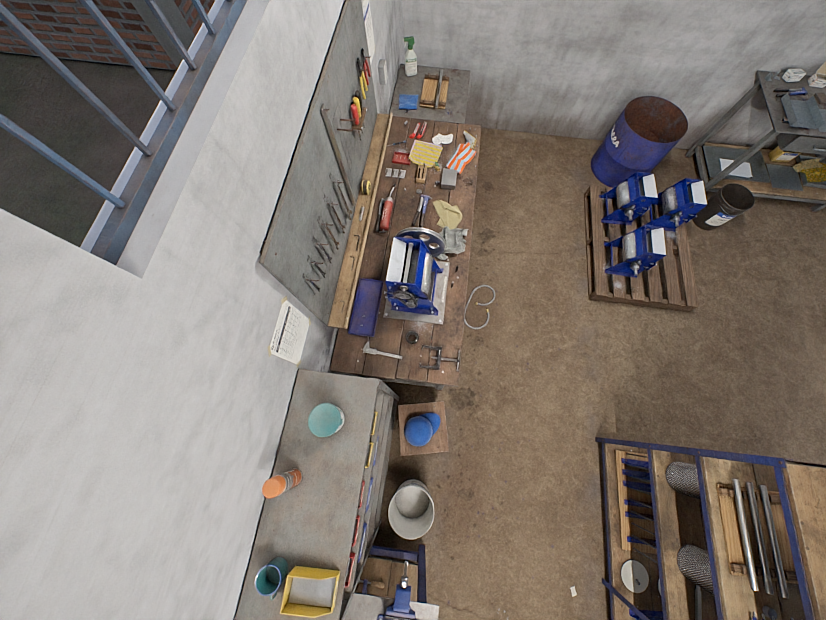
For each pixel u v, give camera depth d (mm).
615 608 2068
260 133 925
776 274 3038
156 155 674
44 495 493
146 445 667
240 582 1126
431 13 2636
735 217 3244
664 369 2724
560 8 2500
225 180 805
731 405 2634
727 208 2887
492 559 2262
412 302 1735
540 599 2191
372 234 2109
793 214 3267
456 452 2488
